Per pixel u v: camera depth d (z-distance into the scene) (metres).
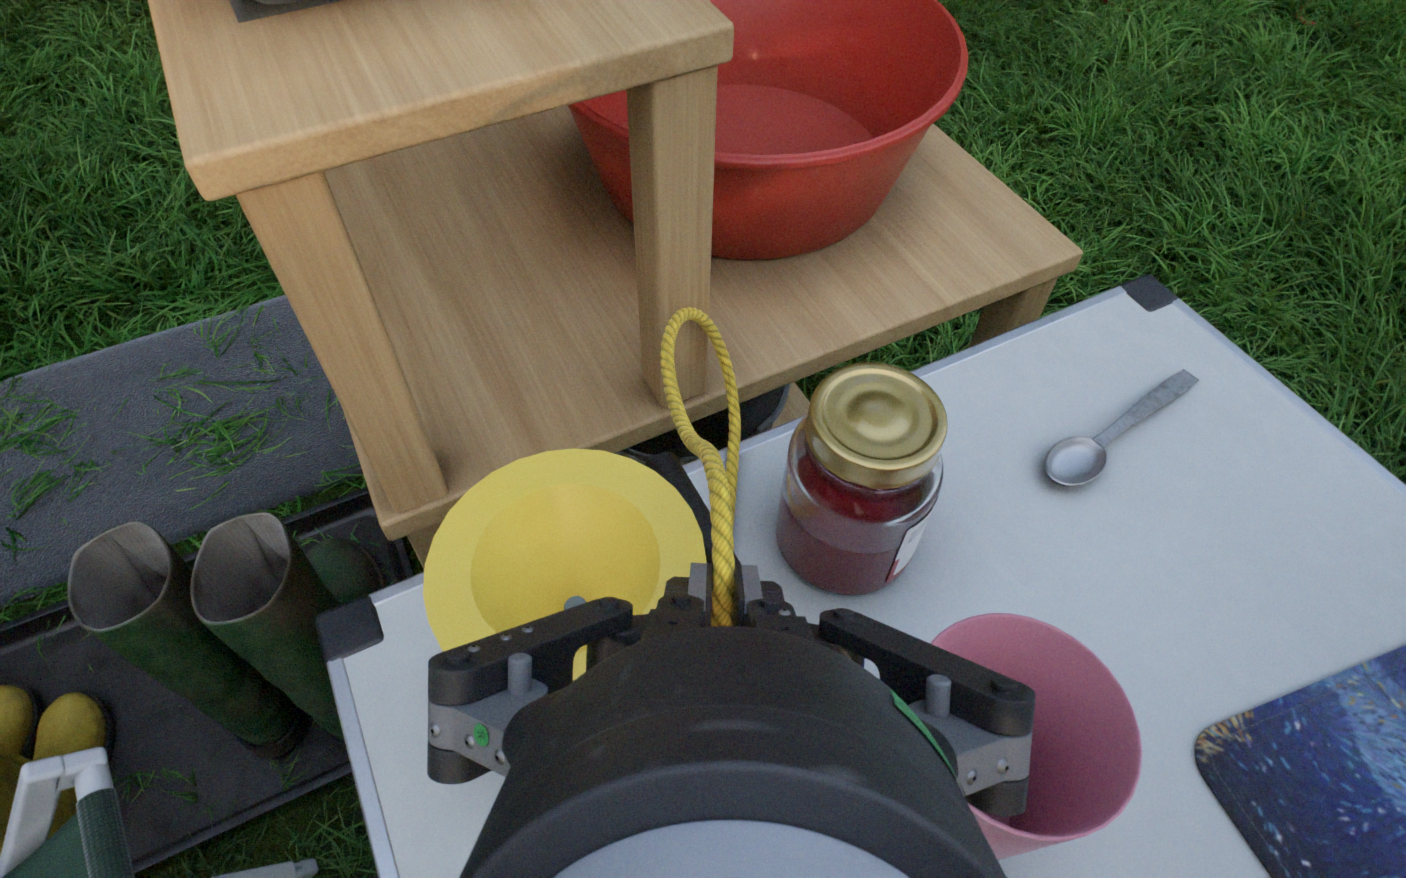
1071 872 0.353
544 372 0.548
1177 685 0.402
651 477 0.318
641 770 0.092
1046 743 0.337
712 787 0.091
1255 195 1.503
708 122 0.383
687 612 0.198
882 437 0.360
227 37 0.340
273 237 0.328
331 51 0.333
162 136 1.624
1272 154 1.537
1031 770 0.349
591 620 0.205
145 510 1.126
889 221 0.641
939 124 1.522
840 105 0.723
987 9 1.873
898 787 0.095
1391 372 1.240
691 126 0.381
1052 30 1.853
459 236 0.630
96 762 0.525
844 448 0.354
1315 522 0.457
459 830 0.363
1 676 0.993
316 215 0.329
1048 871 0.353
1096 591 0.431
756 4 0.710
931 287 0.597
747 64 0.738
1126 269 1.372
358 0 0.359
